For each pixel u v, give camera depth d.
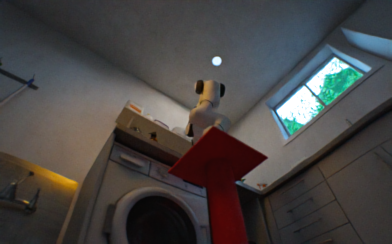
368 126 1.031
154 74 2.644
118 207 0.728
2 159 1.006
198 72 2.662
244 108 3.077
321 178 1.151
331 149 1.162
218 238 0.629
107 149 0.885
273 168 2.220
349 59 2.001
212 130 0.784
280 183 1.358
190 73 2.666
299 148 2.044
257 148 2.585
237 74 2.704
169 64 2.566
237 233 0.623
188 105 2.994
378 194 0.860
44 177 1.106
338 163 1.098
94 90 1.942
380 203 0.839
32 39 1.779
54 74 1.697
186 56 2.509
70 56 2.015
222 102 2.989
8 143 1.079
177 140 2.040
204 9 2.137
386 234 0.784
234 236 0.613
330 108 1.905
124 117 1.822
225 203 0.712
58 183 1.145
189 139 2.083
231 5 2.112
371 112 1.015
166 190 0.937
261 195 1.445
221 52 2.493
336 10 2.129
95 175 0.835
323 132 1.872
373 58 1.706
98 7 2.024
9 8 1.859
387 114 0.974
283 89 2.709
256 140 2.670
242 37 2.370
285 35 2.349
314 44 2.421
